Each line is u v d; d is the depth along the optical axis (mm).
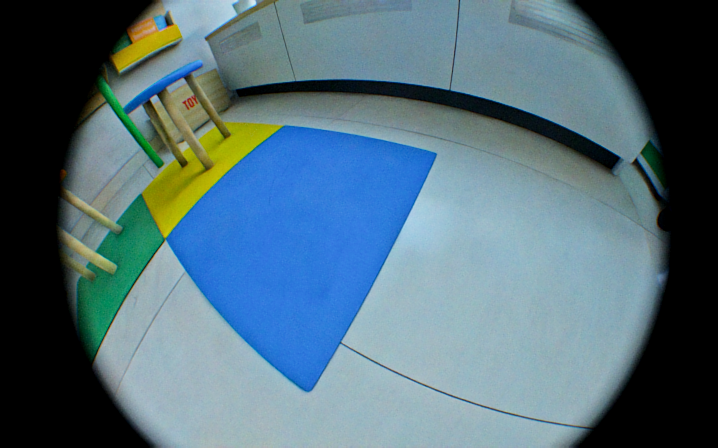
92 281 290
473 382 178
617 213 272
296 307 248
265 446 145
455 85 480
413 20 377
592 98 265
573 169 367
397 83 597
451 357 201
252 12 479
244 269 287
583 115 313
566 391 135
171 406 157
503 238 284
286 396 188
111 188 592
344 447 148
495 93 434
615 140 282
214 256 307
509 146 428
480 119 516
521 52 308
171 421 142
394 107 587
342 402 183
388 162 401
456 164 396
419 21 373
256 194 388
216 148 566
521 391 156
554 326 192
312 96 742
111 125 489
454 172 382
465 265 268
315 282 267
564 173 360
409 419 164
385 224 312
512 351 189
